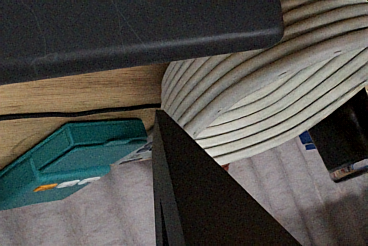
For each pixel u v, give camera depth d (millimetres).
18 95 418
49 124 506
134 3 103
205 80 363
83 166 573
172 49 108
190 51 111
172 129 102
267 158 1032
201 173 89
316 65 465
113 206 764
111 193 772
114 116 551
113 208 763
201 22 111
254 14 118
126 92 496
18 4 92
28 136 517
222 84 346
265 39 120
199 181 87
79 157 533
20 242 665
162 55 108
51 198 634
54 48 95
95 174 598
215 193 84
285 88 511
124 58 103
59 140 517
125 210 792
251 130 543
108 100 500
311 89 490
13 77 93
